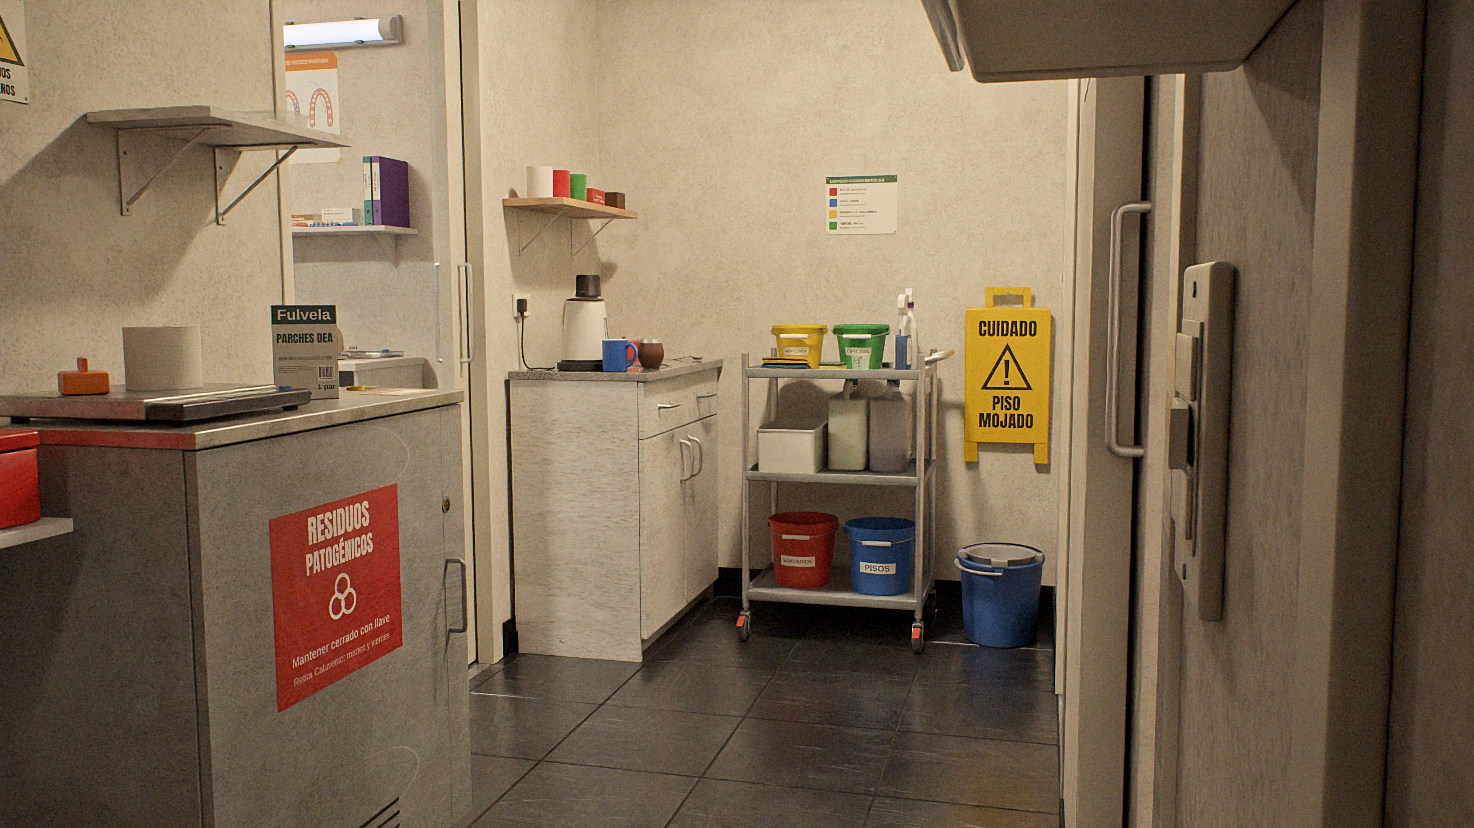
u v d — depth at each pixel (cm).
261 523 173.5
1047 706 314.1
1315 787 21.3
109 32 203.7
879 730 297.3
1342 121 20.4
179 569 162.1
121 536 164.0
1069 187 309.7
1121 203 132.6
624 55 421.8
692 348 426.1
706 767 274.3
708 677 339.3
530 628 361.9
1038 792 259.6
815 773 270.5
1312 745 21.6
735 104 413.3
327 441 189.2
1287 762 28.4
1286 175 30.0
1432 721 18.1
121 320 207.7
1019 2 28.4
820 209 409.3
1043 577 402.1
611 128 425.7
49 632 168.9
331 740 192.0
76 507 165.5
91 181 200.5
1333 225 20.8
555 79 388.5
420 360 449.3
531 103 370.8
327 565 189.8
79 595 166.9
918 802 254.7
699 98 416.4
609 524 351.9
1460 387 17.2
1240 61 36.0
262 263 244.9
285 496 178.9
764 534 426.0
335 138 226.8
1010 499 402.4
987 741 289.5
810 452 371.8
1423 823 18.4
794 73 406.9
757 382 421.1
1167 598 49.9
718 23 412.0
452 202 334.2
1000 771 271.2
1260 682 32.0
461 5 334.5
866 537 374.3
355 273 458.0
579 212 380.6
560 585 357.9
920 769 272.5
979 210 395.6
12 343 185.8
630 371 352.0
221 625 165.5
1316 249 22.1
